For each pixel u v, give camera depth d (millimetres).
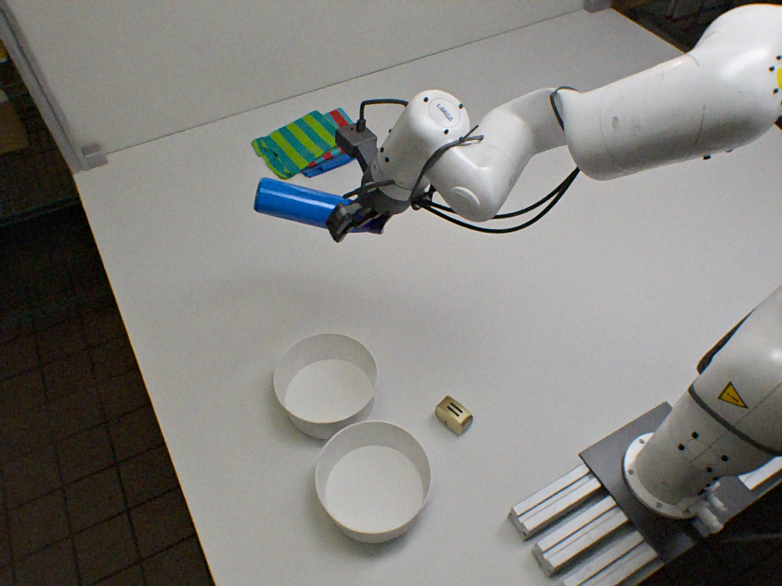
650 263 1183
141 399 1945
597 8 1812
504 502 887
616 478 862
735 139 460
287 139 1398
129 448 1839
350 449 924
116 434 1868
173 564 1629
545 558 807
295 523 868
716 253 1199
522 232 1236
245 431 959
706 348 1057
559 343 1064
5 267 2083
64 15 1156
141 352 1053
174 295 1133
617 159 524
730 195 1307
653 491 829
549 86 1571
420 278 1159
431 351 1054
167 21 1259
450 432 957
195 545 1660
